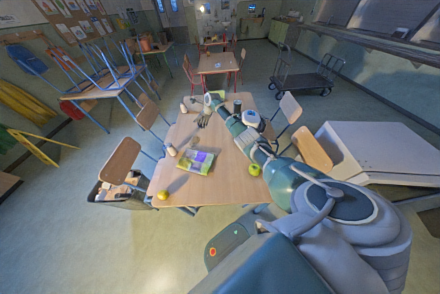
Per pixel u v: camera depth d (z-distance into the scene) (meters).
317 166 0.761
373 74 2.427
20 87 1.922
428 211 1.093
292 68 3.642
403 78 2.040
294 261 0.092
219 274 0.124
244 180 0.723
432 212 1.069
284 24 4.476
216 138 0.959
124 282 0.989
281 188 0.207
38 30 2.146
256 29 6.132
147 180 1.174
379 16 2.403
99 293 0.959
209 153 0.841
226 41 3.750
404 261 0.104
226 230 0.981
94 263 1.075
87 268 1.057
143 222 1.258
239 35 6.290
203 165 0.795
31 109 1.984
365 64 2.547
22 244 1.198
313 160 0.791
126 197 0.953
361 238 0.109
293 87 2.324
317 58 3.739
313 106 2.365
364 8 2.628
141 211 1.328
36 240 1.213
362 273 0.096
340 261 0.100
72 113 2.402
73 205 1.414
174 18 5.964
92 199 1.000
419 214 1.147
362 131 0.794
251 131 0.440
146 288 0.961
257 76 3.423
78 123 2.471
